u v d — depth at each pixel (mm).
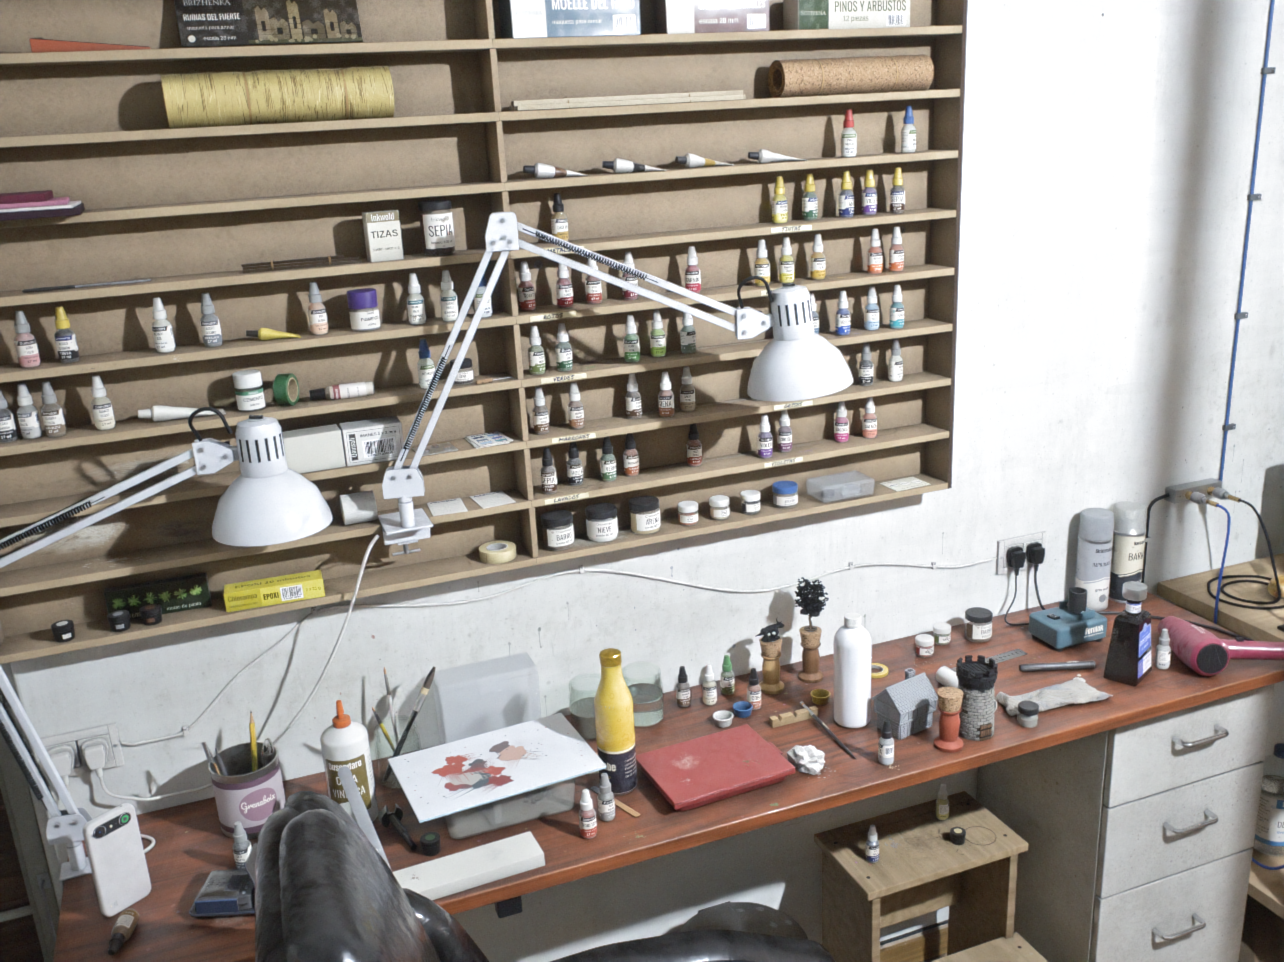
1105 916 2196
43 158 1564
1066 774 2214
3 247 1575
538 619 2027
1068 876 2257
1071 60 2110
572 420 1893
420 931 1279
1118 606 2417
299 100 1591
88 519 1576
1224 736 2126
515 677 2041
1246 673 2118
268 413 1689
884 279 2002
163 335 1624
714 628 2164
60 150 1568
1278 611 2357
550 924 2212
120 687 1797
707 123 1888
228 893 1601
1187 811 2200
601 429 1891
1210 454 2504
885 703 1966
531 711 2071
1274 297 2448
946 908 2589
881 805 2435
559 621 2043
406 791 1726
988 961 2267
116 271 1633
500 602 1991
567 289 1822
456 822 1794
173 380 1699
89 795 1825
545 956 2228
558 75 1781
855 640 1950
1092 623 2243
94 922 1608
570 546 1942
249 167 1659
